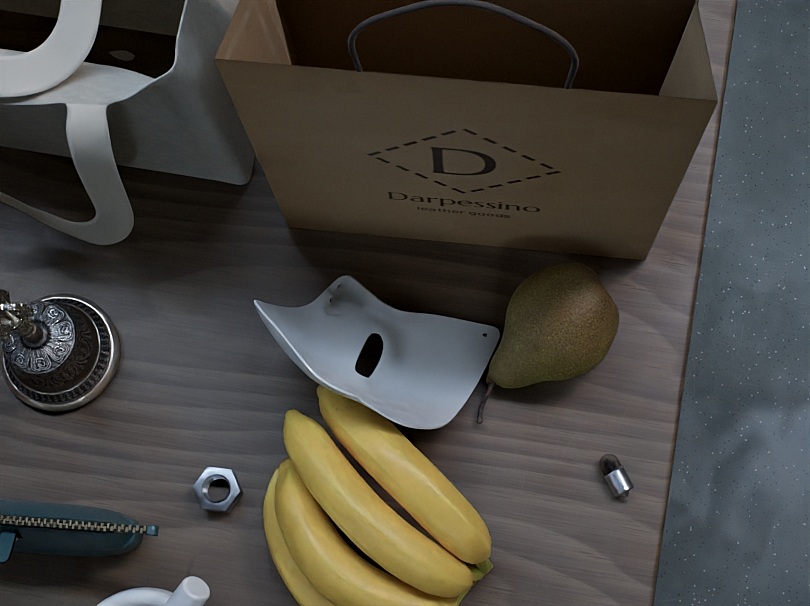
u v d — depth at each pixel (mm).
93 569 990
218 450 1005
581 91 726
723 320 1779
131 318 1032
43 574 991
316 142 850
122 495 1001
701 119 745
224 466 1002
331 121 811
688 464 1739
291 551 931
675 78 805
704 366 1766
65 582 989
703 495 1729
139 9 1058
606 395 999
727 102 1847
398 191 927
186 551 989
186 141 992
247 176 1040
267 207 1046
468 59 970
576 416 997
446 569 903
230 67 748
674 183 850
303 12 925
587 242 993
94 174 900
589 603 966
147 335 1028
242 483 999
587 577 970
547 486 986
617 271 1020
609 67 956
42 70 870
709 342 1773
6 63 869
